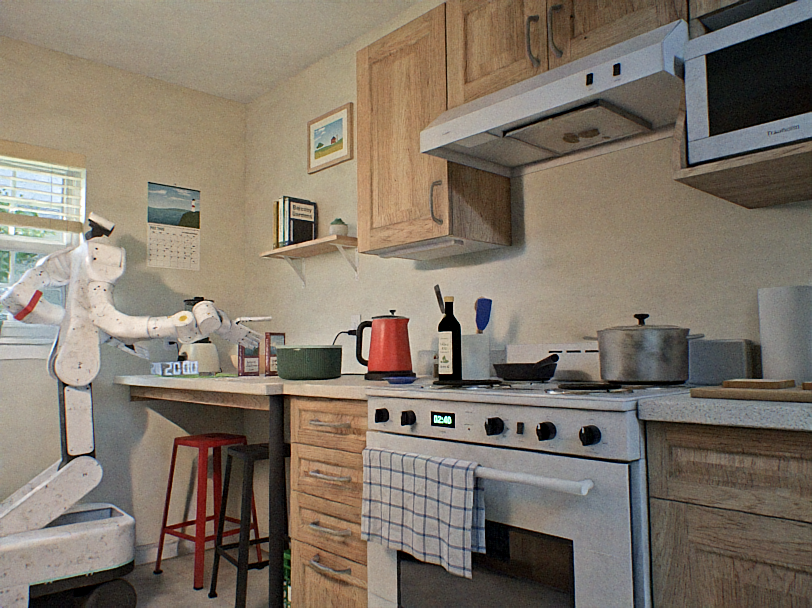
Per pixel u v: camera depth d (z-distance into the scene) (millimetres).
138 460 3148
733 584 1095
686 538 1155
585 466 1240
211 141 3519
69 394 2484
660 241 1840
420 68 2142
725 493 1109
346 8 2676
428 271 2530
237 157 3621
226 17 2736
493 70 1916
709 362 1660
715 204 1732
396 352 2165
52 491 2391
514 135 1854
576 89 1547
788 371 1421
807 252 1567
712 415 1101
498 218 2187
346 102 2972
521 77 1828
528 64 1812
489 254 2305
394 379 1875
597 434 1216
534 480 1253
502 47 1885
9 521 2301
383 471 1577
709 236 1740
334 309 2975
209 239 3475
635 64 1438
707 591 1129
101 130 3128
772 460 1064
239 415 3530
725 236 1710
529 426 1347
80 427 2500
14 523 2310
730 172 1316
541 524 1308
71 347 2450
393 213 2213
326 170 3067
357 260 2857
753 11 1442
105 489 3037
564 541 1266
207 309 2323
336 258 2979
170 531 2951
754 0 1396
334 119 3005
